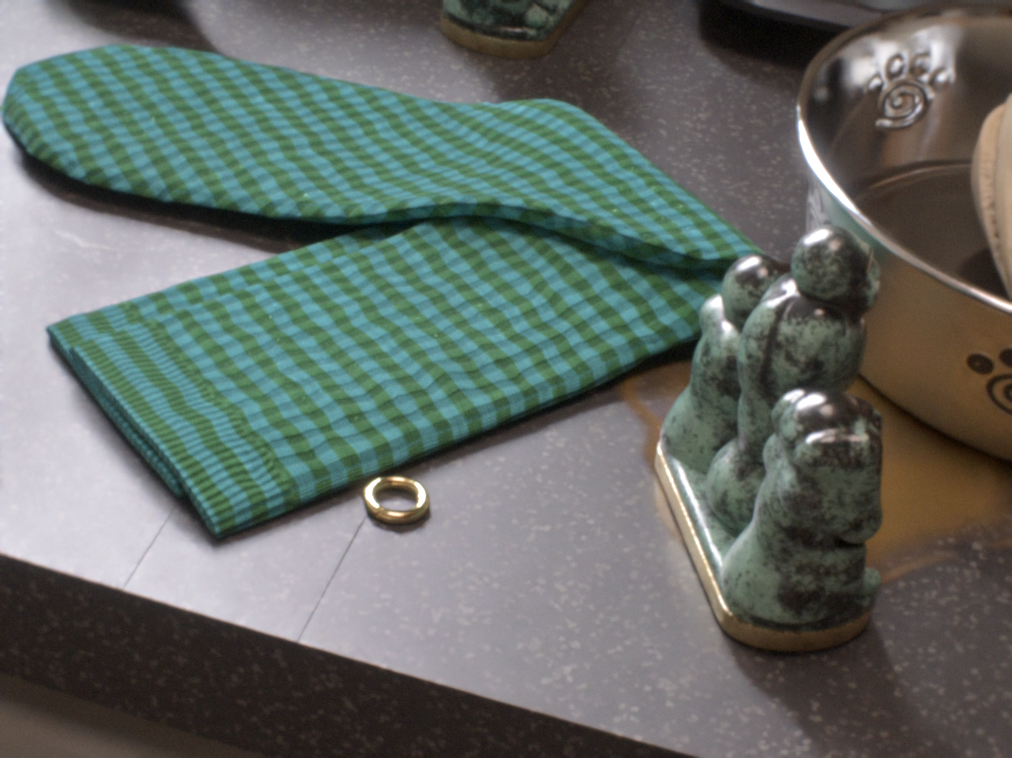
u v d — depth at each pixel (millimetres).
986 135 597
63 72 629
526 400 542
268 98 629
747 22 714
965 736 475
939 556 520
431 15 696
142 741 538
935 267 520
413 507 511
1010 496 540
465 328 554
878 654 493
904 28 619
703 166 643
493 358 547
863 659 491
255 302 554
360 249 585
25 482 508
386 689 478
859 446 458
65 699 545
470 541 509
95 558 491
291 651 480
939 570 517
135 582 487
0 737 544
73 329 546
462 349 548
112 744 537
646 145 649
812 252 466
